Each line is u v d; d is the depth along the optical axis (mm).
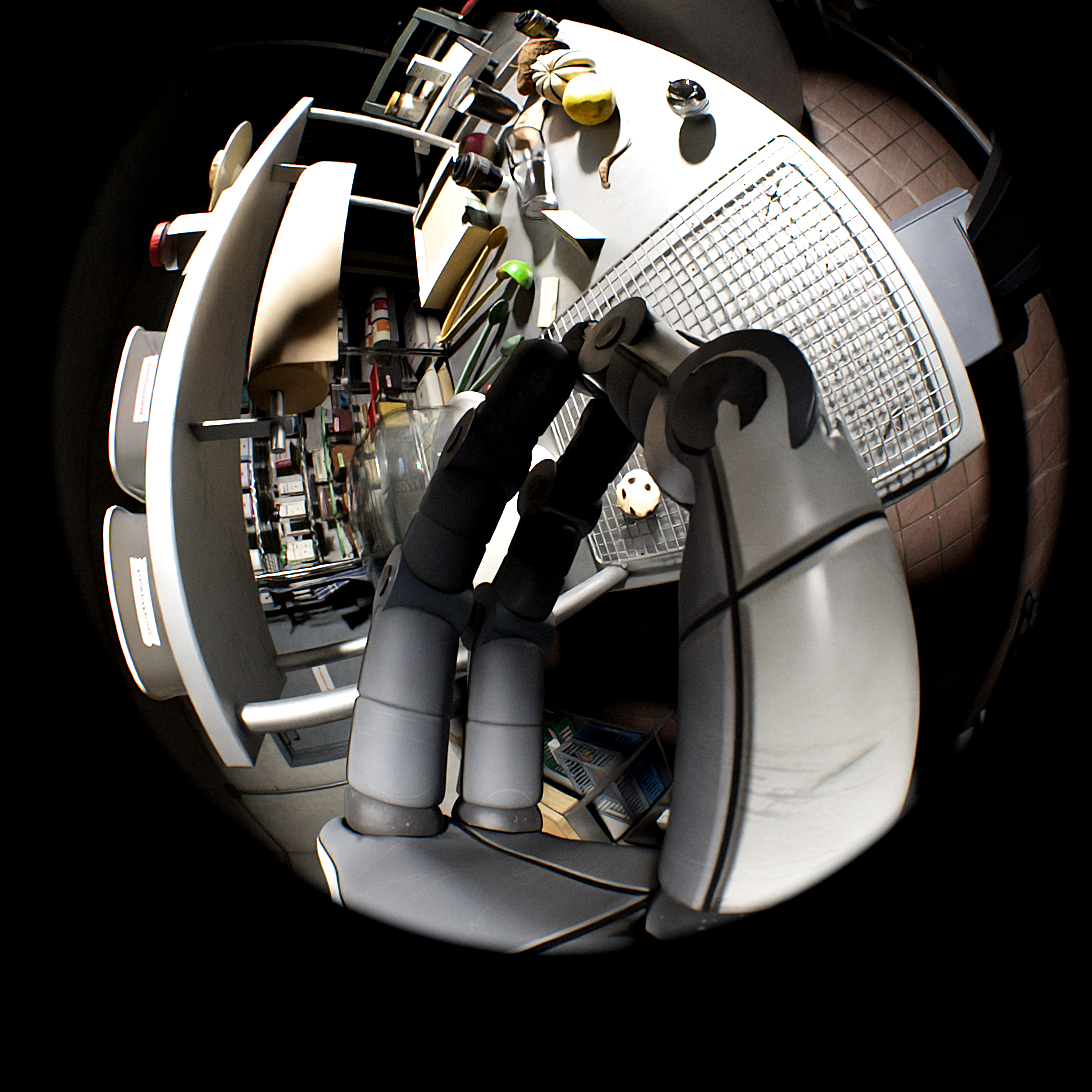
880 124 391
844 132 535
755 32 301
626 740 1147
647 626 1356
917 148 304
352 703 134
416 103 597
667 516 303
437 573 55
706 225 269
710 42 385
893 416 161
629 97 301
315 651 256
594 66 295
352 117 404
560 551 70
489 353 552
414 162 2869
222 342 227
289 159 359
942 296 338
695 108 217
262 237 347
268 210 335
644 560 347
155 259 150
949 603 351
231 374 276
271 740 634
